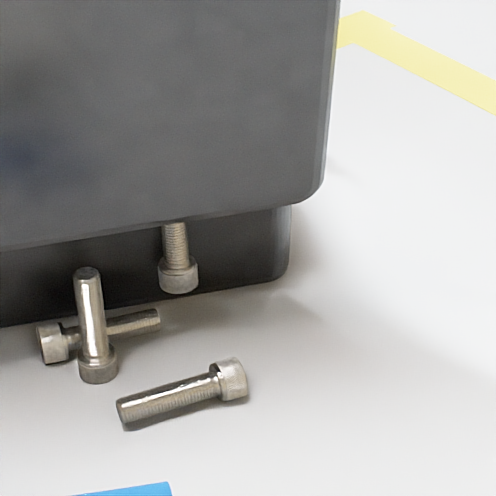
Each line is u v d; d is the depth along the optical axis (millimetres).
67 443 526
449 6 874
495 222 653
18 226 496
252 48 459
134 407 525
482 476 504
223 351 574
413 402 542
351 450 519
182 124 478
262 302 603
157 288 594
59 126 463
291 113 488
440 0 882
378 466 511
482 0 882
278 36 458
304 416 537
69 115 461
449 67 796
